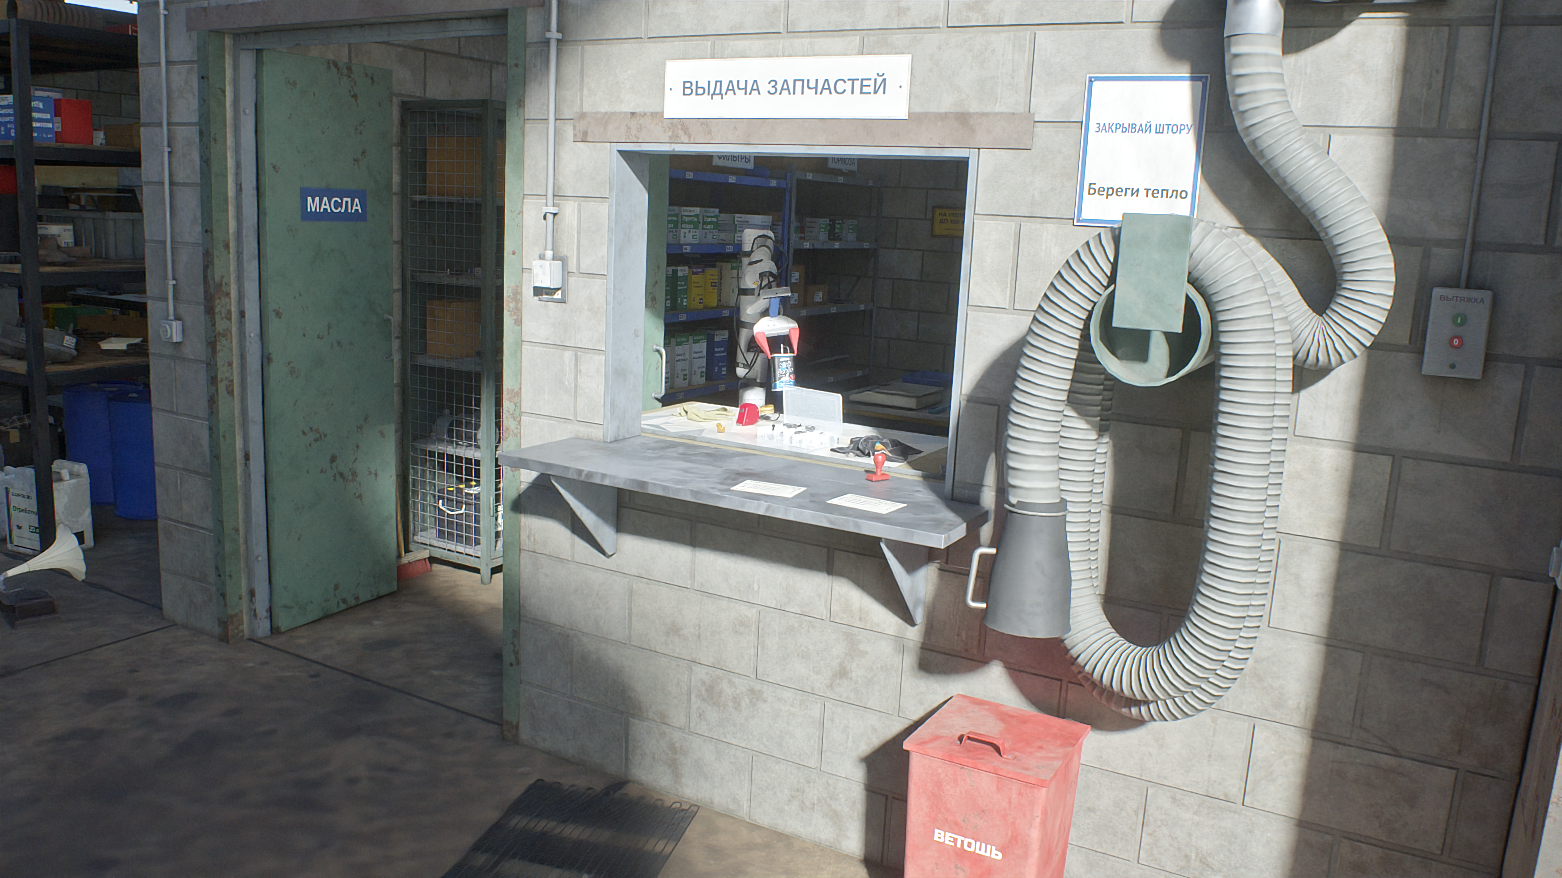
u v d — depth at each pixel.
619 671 3.271
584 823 3.073
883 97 2.649
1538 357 2.099
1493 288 2.117
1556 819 1.732
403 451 5.085
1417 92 2.134
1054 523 2.212
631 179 3.109
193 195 3.915
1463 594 2.211
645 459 2.987
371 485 4.592
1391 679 2.295
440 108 4.965
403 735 3.523
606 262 3.101
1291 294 2.191
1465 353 2.102
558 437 3.262
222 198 3.895
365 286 4.434
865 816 2.941
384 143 4.427
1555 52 2.017
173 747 3.355
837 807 2.978
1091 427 2.290
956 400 2.670
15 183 5.570
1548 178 2.050
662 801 3.213
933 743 2.460
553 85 3.077
